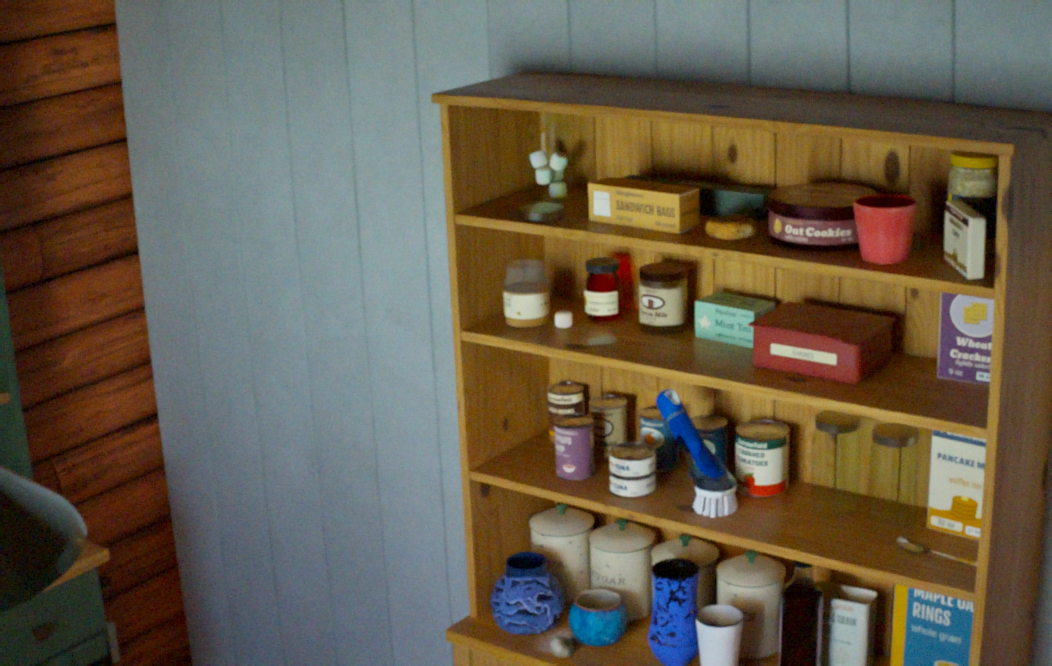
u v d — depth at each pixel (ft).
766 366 8.897
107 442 13.300
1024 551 8.598
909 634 9.229
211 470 13.407
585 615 9.952
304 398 12.402
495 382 10.259
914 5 8.469
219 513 13.495
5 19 11.710
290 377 12.435
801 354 8.733
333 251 11.752
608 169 9.994
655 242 8.804
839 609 9.414
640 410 10.037
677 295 9.564
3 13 11.683
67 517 4.521
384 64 10.940
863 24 8.692
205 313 12.863
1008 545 8.311
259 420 12.815
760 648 9.756
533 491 9.879
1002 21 8.181
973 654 8.245
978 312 8.395
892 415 8.185
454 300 9.820
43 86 12.122
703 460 9.359
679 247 8.716
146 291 13.270
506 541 10.639
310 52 11.340
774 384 8.667
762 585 9.611
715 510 9.298
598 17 9.762
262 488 13.036
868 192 8.656
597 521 10.860
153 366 13.495
